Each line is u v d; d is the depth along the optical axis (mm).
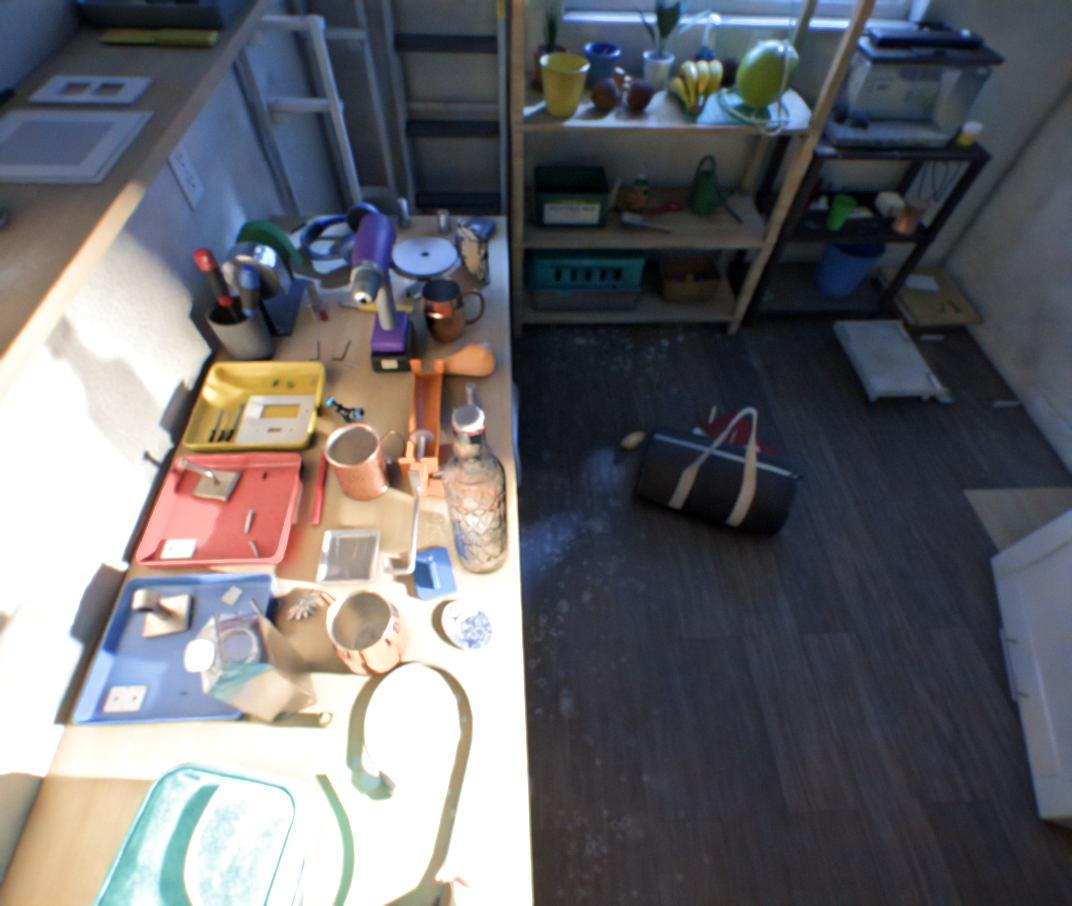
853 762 1463
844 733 1504
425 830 661
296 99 1314
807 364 2336
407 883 631
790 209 2027
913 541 1859
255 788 590
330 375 1082
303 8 1562
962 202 2393
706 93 1727
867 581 1767
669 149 2139
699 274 2456
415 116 1993
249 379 1064
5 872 624
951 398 2242
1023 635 1610
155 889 537
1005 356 2322
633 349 2348
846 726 1514
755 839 1356
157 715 719
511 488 946
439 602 825
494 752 712
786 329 2461
